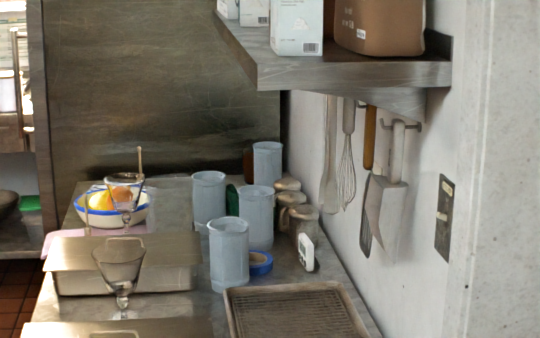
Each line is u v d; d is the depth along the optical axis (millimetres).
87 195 1703
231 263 1435
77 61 2139
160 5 2128
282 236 1752
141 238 1498
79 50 2131
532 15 841
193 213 1834
